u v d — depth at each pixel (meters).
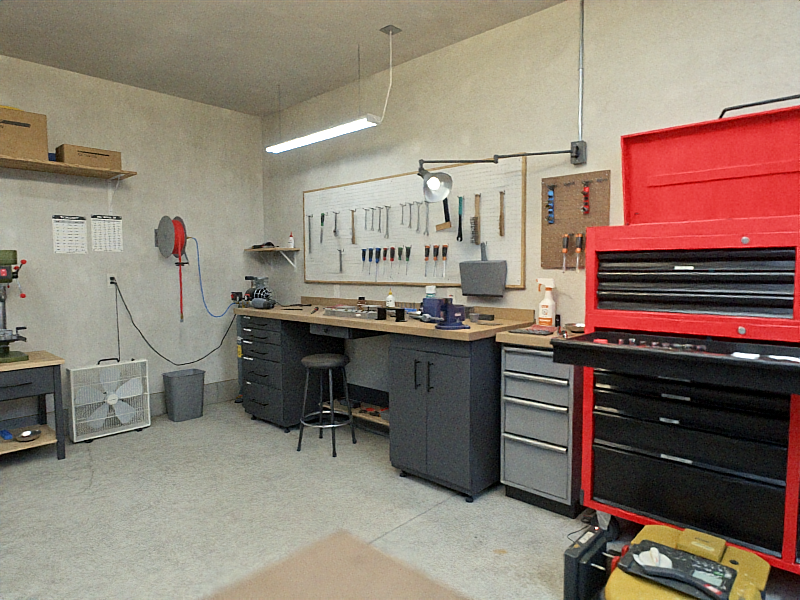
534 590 1.904
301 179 4.425
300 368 3.786
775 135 2.072
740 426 1.835
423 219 3.463
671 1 2.374
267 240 4.844
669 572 1.610
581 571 1.787
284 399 3.693
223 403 4.582
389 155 3.685
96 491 2.766
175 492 2.756
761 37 2.145
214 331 4.546
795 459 1.707
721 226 1.823
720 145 2.209
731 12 2.214
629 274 2.071
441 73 3.324
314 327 3.367
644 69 2.473
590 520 2.426
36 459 3.232
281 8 2.786
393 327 2.800
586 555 1.827
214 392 4.569
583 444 2.224
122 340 3.976
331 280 4.175
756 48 2.160
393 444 2.913
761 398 1.766
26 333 3.508
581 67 2.672
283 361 3.676
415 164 3.519
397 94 3.600
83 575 2.002
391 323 2.870
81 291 3.750
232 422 4.015
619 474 2.146
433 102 3.382
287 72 3.705
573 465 2.400
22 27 2.963
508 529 2.353
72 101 3.654
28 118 3.192
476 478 2.596
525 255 2.968
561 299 2.834
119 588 1.921
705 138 2.241
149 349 4.132
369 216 3.826
